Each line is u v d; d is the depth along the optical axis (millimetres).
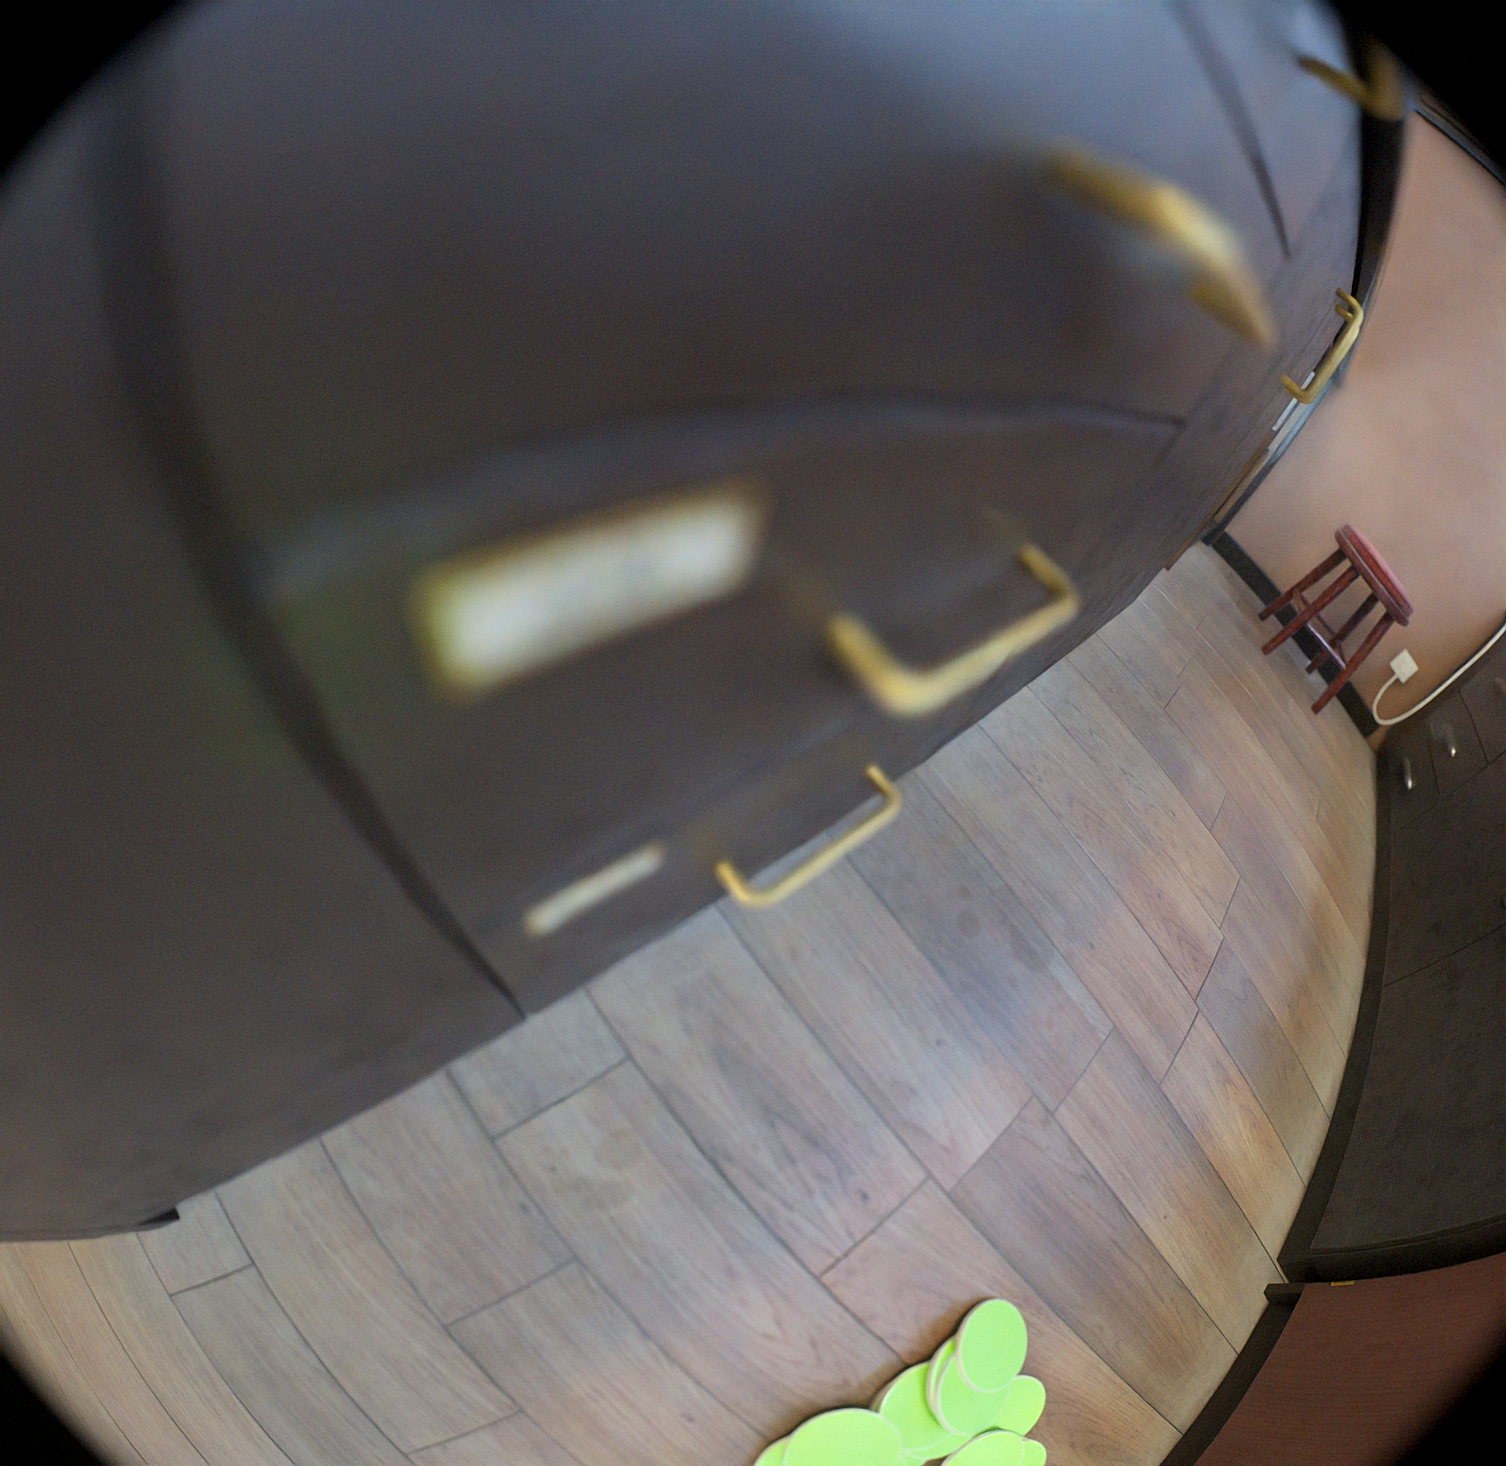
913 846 669
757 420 103
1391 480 934
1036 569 263
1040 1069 556
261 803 87
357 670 84
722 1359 343
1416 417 750
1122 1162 506
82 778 51
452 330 53
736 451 102
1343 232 149
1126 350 153
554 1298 348
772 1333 366
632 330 68
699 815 268
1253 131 60
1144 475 302
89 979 70
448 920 233
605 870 245
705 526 113
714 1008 526
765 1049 515
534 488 82
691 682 165
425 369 55
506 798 149
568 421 75
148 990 89
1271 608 1370
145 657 51
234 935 105
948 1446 281
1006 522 218
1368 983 734
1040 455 185
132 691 52
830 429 112
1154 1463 239
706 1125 466
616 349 70
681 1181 434
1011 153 64
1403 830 869
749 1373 338
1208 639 1190
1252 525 1446
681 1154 447
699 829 285
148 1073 107
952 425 137
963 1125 509
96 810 56
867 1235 435
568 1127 437
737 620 154
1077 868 711
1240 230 112
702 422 98
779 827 403
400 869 150
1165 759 882
